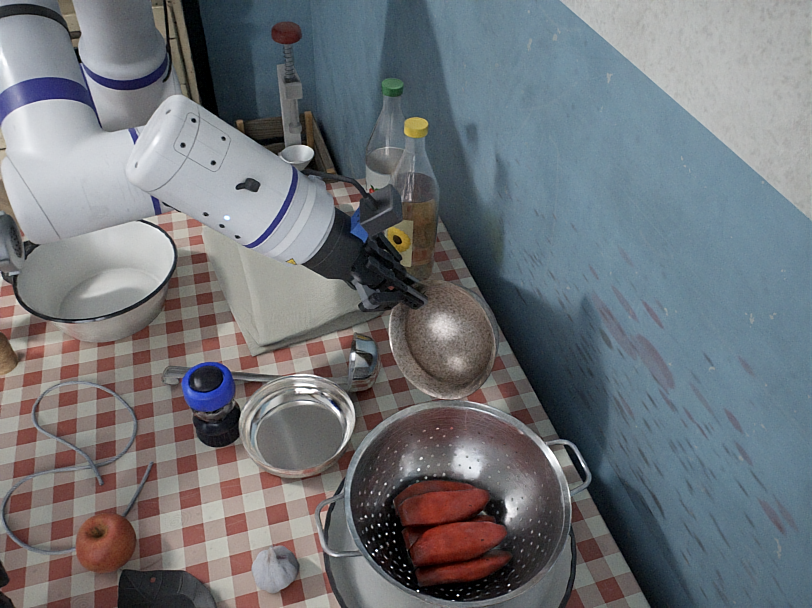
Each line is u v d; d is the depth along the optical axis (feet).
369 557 2.161
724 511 2.187
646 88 2.170
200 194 2.096
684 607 2.522
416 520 2.478
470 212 3.964
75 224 2.339
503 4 3.039
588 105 2.521
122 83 4.133
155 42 4.147
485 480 2.678
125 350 3.264
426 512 2.493
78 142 2.322
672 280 2.229
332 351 3.310
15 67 2.309
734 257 1.929
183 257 3.750
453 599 2.334
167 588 2.447
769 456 1.939
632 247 2.418
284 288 3.499
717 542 2.253
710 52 1.866
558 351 3.169
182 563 2.542
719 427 2.134
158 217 3.989
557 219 2.932
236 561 2.556
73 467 2.790
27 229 2.271
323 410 3.044
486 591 2.362
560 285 3.023
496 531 2.444
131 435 2.929
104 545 2.397
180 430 2.957
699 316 2.129
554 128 2.805
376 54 5.355
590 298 2.782
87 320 3.013
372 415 3.052
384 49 5.100
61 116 2.316
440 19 3.841
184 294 3.547
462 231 4.164
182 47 7.038
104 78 4.102
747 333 1.935
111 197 2.335
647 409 2.521
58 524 2.629
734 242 1.917
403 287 2.640
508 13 3.009
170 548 2.581
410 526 2.488
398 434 2.590
